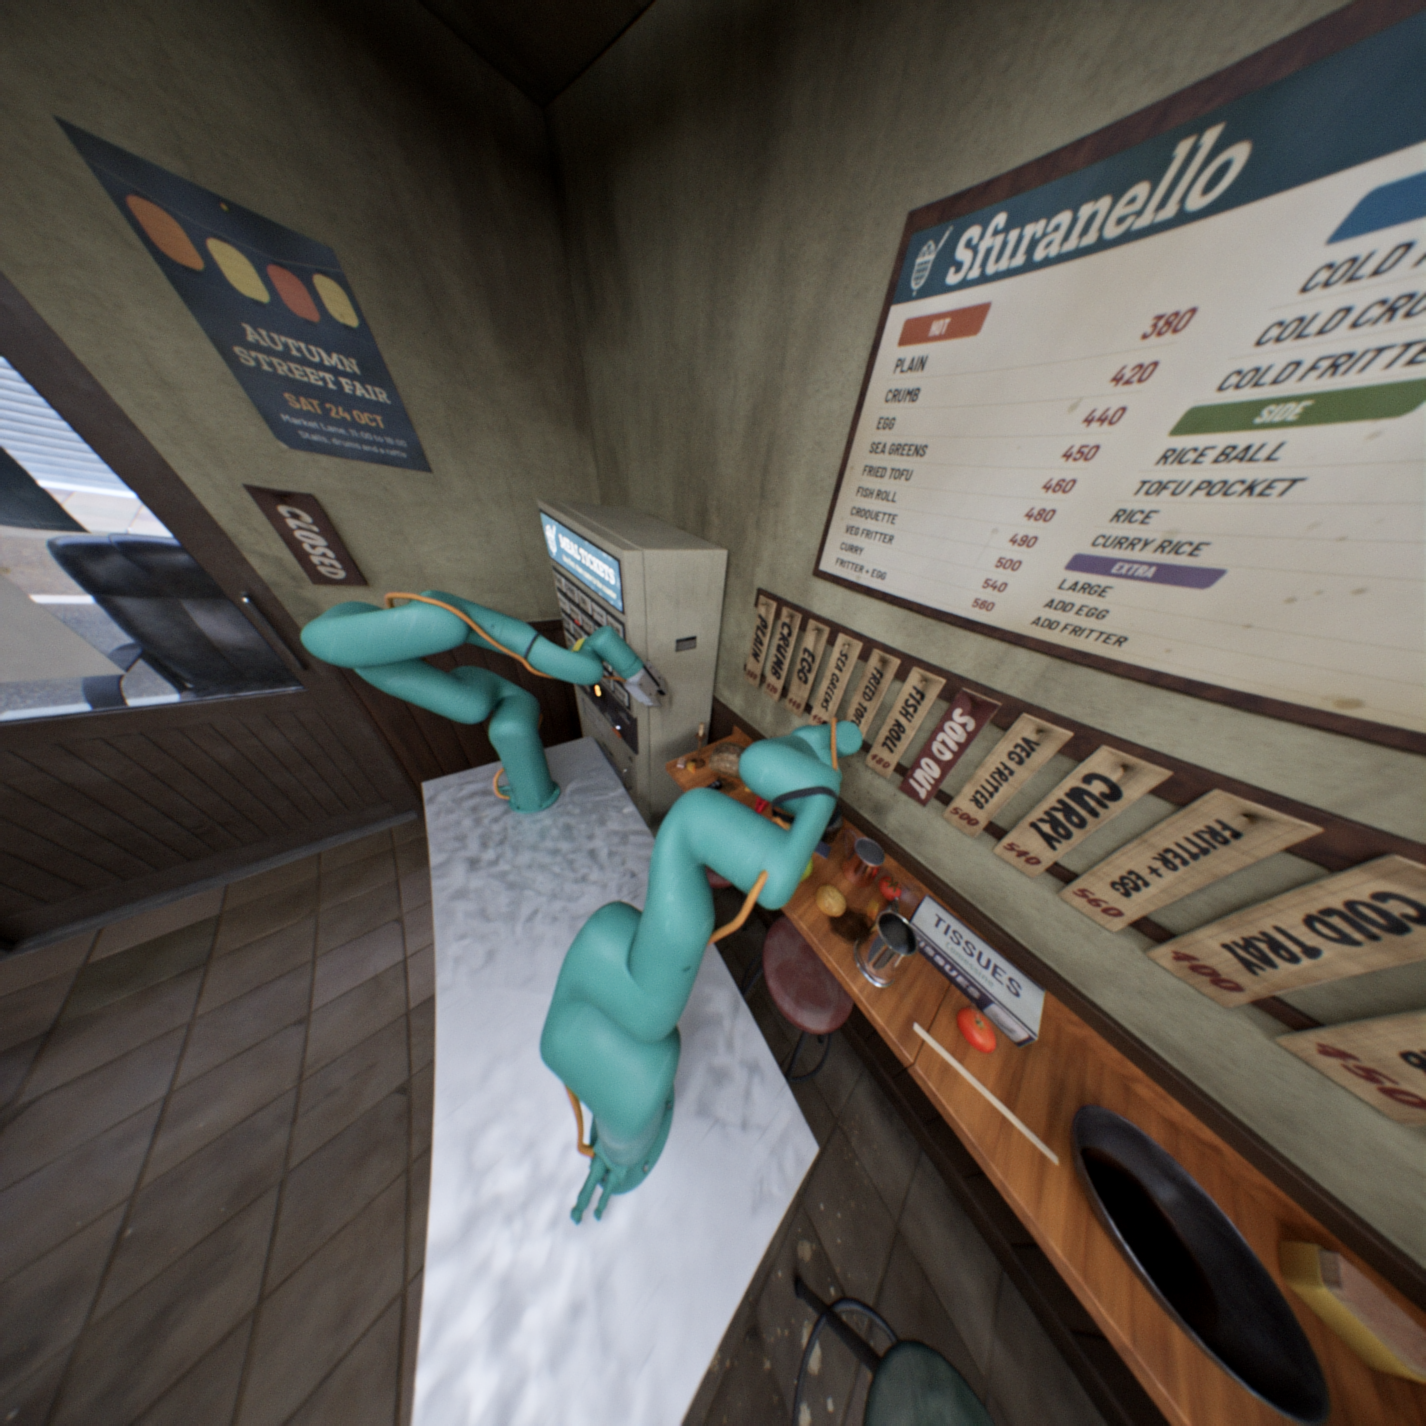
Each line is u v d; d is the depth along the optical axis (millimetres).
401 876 1755
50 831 1446
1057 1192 659
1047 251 552
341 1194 1153
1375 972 555
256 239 1087
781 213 801
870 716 907
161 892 1662
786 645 1057
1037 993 807
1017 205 565
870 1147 1294
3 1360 1050
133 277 1043
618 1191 565
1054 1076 761
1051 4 542
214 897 1663
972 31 587
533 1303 518
